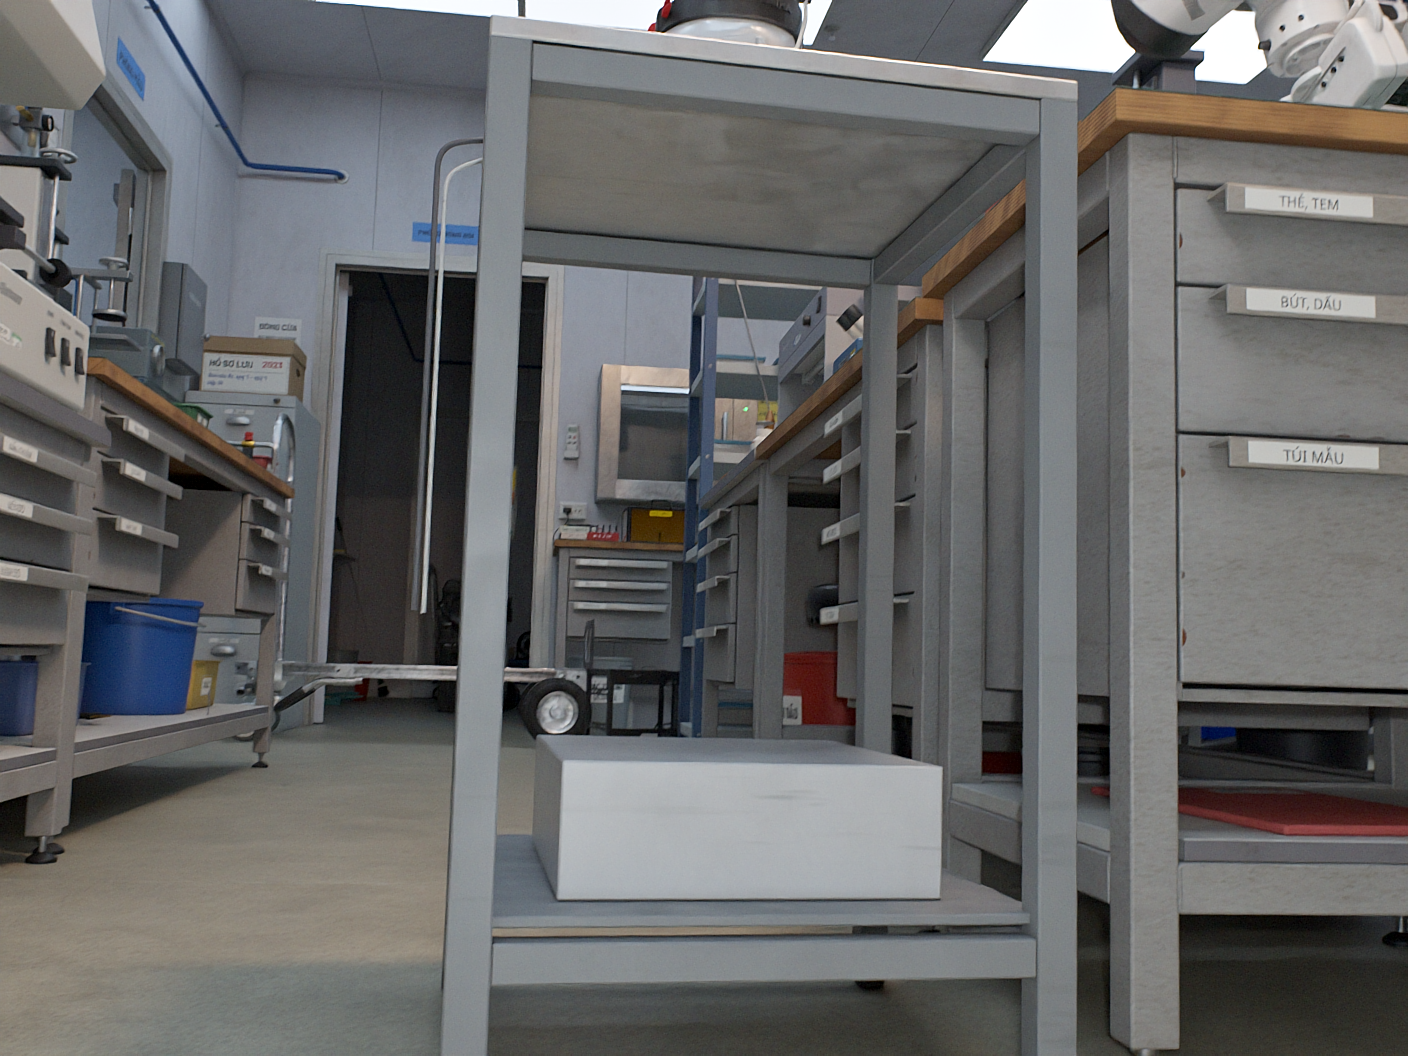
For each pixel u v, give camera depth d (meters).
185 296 4.824
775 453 2.661
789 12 1.173
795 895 0.987
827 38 5.460
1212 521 1.066
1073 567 0.981
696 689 3.679
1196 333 1.081
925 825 1.011
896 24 5.323
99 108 4.255
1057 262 1.002
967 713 1.495
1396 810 1.234
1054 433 0.988
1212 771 2.097
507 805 2.898
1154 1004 1.019
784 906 0.964
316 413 5.842
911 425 1.708
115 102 4.234
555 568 5.912
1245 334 1.086
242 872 1.932
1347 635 1.072
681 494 5.815
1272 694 1.078
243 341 5.276
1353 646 1.071
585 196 1.262
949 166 1.159
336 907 1.691
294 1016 1.183
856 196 1.240
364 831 2.411
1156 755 1.039
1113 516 1.086
